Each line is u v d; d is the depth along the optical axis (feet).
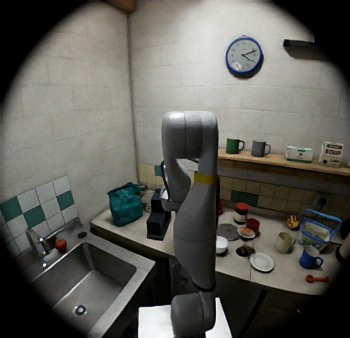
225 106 3.668
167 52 3.768
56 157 2.921
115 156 4.360
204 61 3.523
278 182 3.720
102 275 3.401
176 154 0.991
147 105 4.443
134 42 3.994
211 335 1.715
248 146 3.746
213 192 1.020
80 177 3.475
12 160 2.223
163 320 1.896
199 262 1.019
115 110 4.110
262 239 3.312
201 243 1.005
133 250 3.638
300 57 2.777
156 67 3.998
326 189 3.319
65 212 3.204
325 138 3.046
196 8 3.185
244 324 3.045
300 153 2.985
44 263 2.566
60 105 2.825
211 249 1.044
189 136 0.930
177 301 1.196
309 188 3.470
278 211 3.885
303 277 2.414
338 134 2.914
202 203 1.007
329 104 2.826
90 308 2.702
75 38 2.762
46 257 2.750
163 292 3.760
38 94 2.426
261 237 3.368
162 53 3.822
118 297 2.218
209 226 1.020
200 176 1.038
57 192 3.001
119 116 4.271
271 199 3.884
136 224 3.777
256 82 3.260
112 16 3.386
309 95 2.936
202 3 3.101
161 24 3.588
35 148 2.545
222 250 2.888
